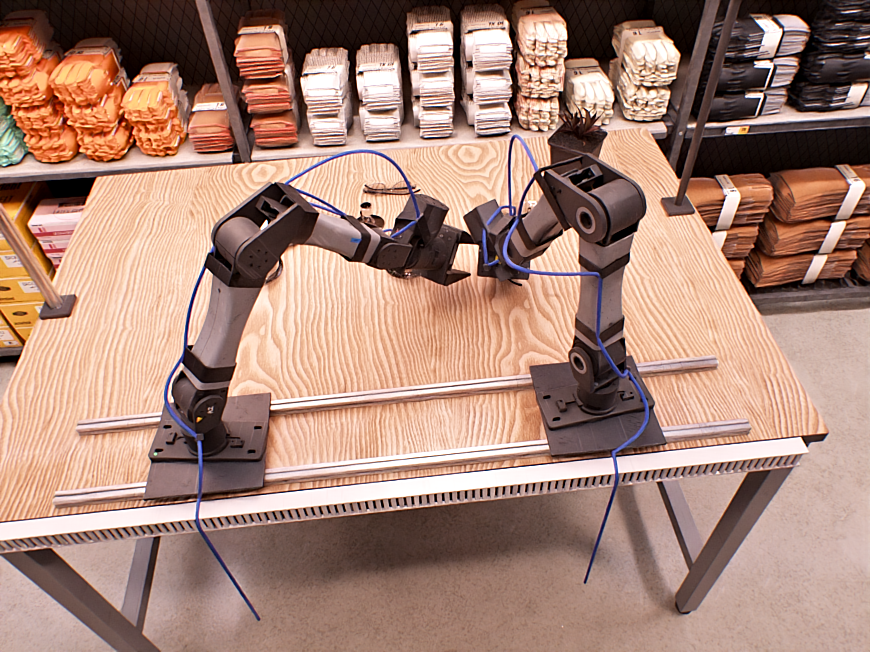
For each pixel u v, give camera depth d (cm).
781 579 179.6
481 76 171.4
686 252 142.6
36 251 204.2
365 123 179.4
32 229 197.3
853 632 169.8
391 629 175.3
